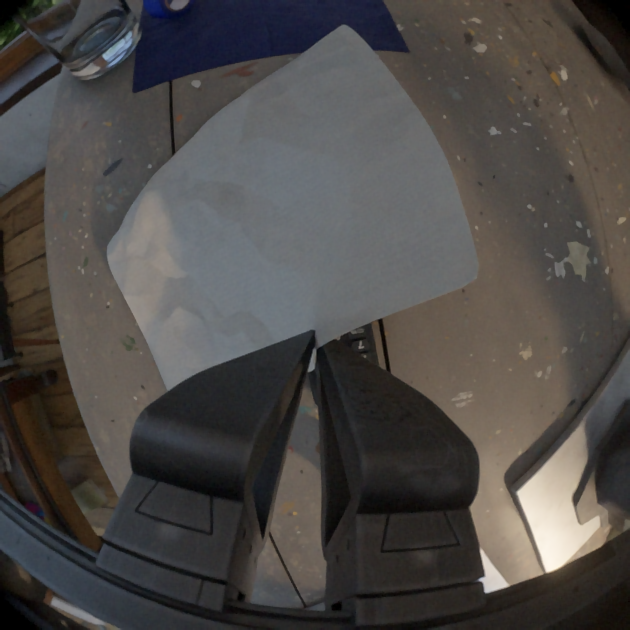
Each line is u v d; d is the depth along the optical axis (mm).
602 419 216
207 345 169
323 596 215
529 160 198
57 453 880
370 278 83
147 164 174
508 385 210
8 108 399
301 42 174
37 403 856
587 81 200
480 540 226
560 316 211
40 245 843
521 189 199
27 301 853
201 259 160
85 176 169
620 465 191
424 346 200
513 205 199
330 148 132
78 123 163
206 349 170
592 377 222
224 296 160
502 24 185
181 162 147
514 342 207
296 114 138
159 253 161
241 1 164
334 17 173
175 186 149
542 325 209
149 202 151
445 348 202
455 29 182
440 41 183
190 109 173
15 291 842
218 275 160
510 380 210
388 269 79
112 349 182
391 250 82
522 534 234
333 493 64
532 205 201
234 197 150
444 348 202
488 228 198
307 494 202
